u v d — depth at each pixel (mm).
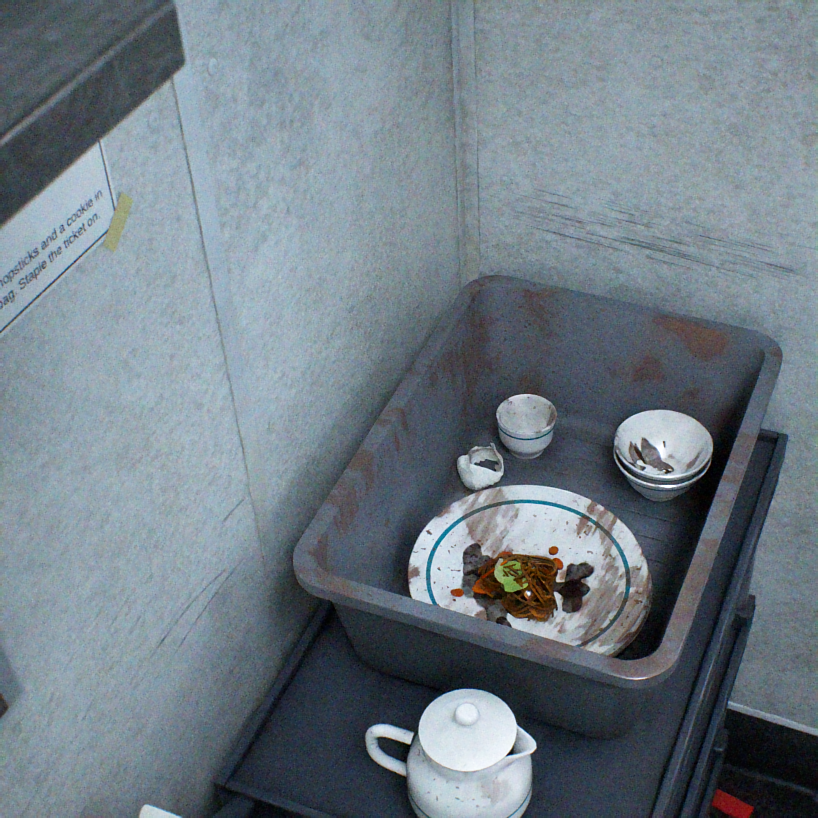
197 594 1340
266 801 1347
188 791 1436
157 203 1095
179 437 1227
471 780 1251
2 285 937
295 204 1322
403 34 1455
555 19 1536
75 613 1137
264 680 1552
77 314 1031
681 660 1474
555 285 1796
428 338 1772
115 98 501
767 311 1690
